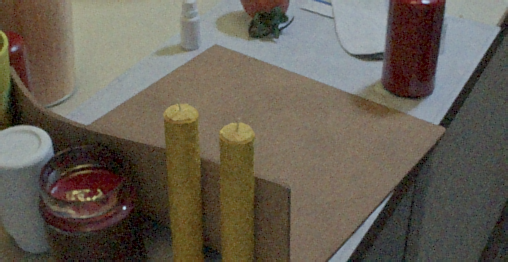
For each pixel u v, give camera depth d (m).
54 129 0.584
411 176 0.714
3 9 0.693
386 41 0.761
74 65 0.768
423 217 1.072
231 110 0.746
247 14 0.913
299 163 0.682
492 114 1.349
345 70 0.815
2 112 0.599
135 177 0.568
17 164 0.541
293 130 0.721
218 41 0.861
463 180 1.269
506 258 1.900
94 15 0.913
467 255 1.561
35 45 0.715
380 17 0.906
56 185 0.553
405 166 0.680
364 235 0.628
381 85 0.792
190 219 0.534
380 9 0.918
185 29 0.831
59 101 0.760
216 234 0.557
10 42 0.651
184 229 0.538
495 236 1.965
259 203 0.519
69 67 0.755
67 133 0.576
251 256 0.531
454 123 1.079
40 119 0.589
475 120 1.217
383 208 0.657
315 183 0.660
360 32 0.875
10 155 0.551
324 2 0.936
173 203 0.529
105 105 0.758
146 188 0.570
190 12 0.822
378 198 0.645
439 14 0.731
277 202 0.510
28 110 0.599
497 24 0.908
